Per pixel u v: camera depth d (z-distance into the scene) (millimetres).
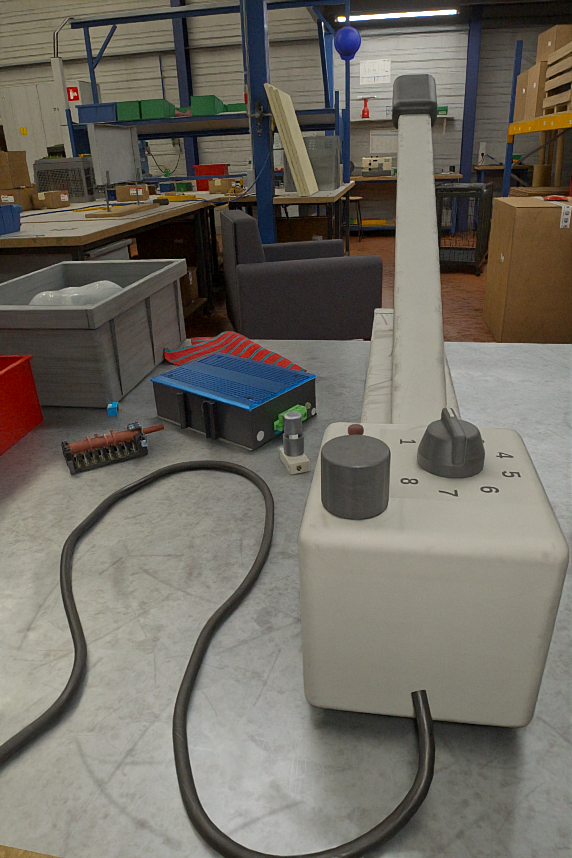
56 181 4493
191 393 576
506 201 3505
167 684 310
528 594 231
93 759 271
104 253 2733
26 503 481
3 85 8765
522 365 735
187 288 4068
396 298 421
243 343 825
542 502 250
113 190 4521
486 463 281
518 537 228
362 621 251
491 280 3832
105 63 8401
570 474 489
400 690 266
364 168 8001
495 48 7543
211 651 330
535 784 251
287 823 241
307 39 7821
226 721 288
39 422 628
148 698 302
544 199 3438
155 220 3201
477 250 5403
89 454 556
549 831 232
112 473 522
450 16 7451
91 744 278
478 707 263
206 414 565
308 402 602
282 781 258
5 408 567
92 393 651
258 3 3638
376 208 8671
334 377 721
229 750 273
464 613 240
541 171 7474
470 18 7425
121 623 352
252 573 380
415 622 247
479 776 256
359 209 7885
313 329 3298
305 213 7046
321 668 268
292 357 797
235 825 241
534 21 7338
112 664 323
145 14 5129
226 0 7820
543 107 5706
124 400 679
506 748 267
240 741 277
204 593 374
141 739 280
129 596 374
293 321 3254
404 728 280
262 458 537
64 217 3255
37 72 8601
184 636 341
